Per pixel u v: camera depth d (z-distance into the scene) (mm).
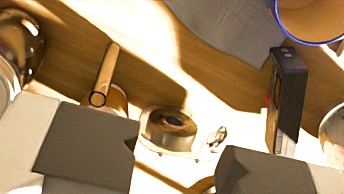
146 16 587
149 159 668
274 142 585
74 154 55
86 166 54
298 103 561
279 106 562
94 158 56
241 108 634
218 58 607
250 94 626
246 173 62
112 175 54
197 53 605
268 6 501
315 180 64
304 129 645
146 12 585
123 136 61
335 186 64
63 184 52
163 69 614
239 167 63
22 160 52
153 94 628
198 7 578
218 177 69
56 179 52
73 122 61
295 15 553
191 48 602
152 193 691
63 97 632
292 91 554
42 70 618
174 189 687
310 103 630
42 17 590
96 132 60
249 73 614
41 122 59
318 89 622
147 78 620
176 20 588
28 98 62
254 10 580
